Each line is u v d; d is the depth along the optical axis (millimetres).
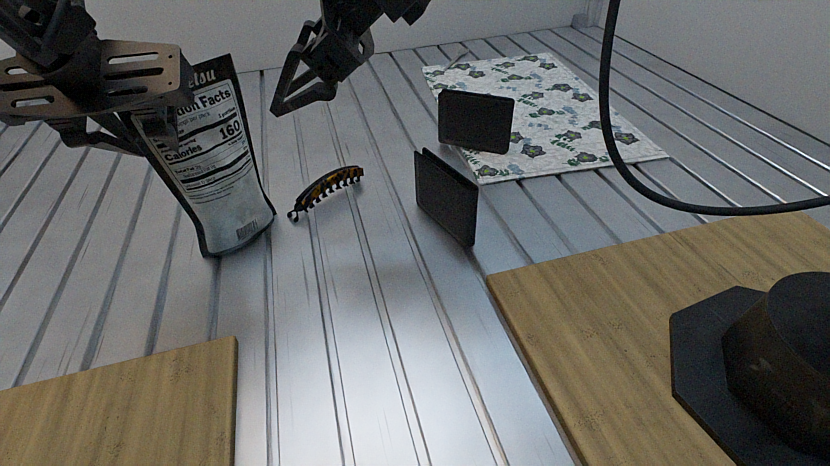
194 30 906
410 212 588
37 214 623
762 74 735
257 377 415
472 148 690
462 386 399
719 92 804
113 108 332
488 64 943
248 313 473
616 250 497
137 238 574
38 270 538
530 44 1031
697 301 439
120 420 375
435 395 393
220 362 412
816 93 664
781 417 324
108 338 457
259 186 538
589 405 365
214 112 466
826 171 612
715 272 466
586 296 450
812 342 308
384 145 721
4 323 478
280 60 988
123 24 869
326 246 546
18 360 442
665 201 294
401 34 1020
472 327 446
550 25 1101
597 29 1085
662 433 346
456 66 943
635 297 446
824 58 644
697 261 479
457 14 1024
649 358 395
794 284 347
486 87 858
